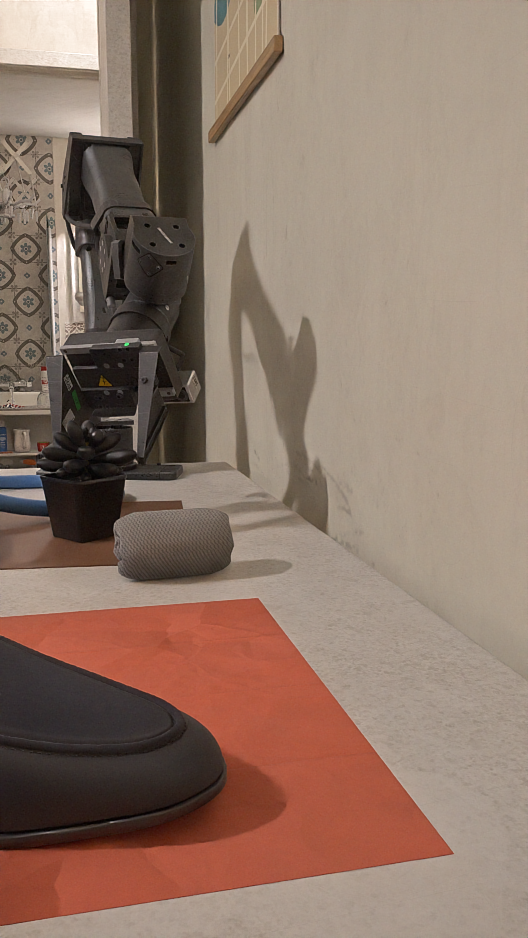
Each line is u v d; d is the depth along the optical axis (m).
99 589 0.588
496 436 0.488
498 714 0.389
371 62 0.658
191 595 0.574
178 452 1.897
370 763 0.343
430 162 0.561
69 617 0.527
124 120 1.331
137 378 0.767
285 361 0.948
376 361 0.671
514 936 0.243
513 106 0.457
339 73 0.733
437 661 0.454
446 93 0.534
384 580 0.610
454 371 0.538
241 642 0.483
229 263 1.242
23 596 0.572
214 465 1.193
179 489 0.995
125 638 0.489
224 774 0.305
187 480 1.061
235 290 1.207
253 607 0.547
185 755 0.296
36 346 6.393
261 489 0.994
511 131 0.460
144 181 2.203
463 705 0.399
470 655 0.463
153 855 0.281
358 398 0.716
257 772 0.336
